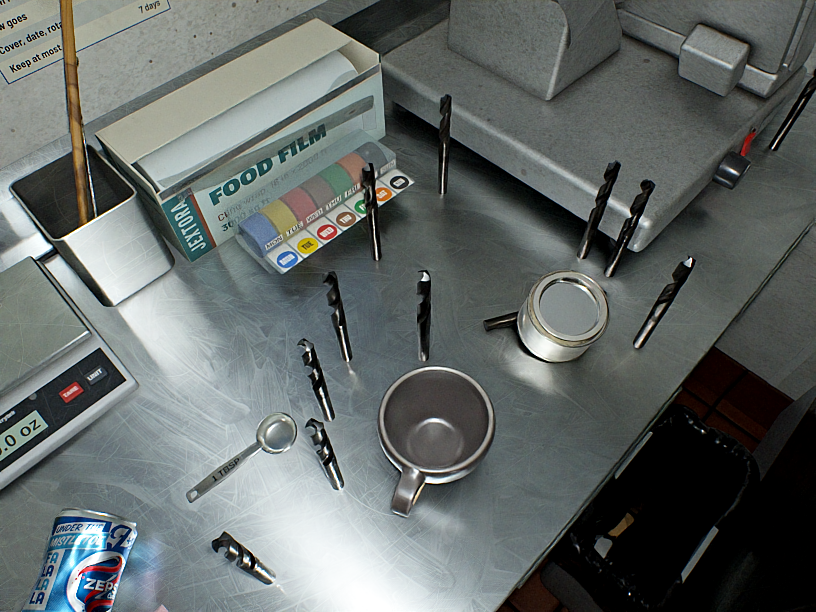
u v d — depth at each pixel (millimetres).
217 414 601
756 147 816
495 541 526
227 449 579
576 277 603
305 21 845
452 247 721
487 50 779
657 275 692
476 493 551
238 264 712
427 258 712
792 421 1220
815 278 1168
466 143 778
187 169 665
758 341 1376
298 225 682
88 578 457
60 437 571
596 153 699
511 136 720
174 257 720
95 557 466
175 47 760
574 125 729
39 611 435
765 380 1434
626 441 577
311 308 673
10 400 573
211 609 498
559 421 590
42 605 437
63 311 616
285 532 533
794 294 1227
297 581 510
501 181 785
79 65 686
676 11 680
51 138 714
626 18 820
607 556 1264
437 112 782
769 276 760
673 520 1146
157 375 627
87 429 593
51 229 689
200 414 601
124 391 599
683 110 743
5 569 517
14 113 665
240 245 729
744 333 1393
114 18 682
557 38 692
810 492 802
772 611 631
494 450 574
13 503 551
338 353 639
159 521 540
